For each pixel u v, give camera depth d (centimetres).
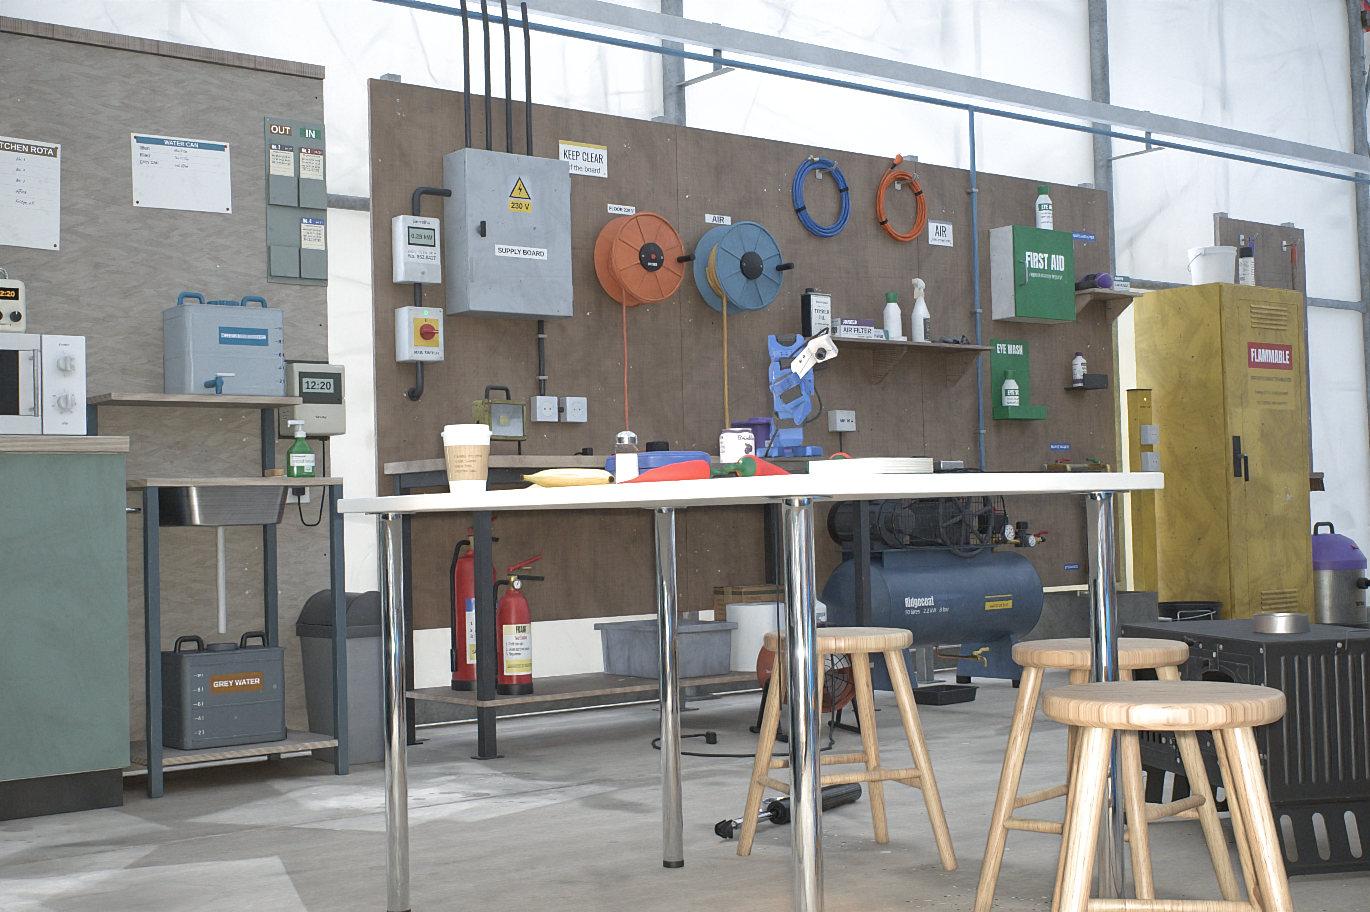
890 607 625.0
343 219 582.8
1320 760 316.3
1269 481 770.6
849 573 632.9
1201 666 330.5
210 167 511.7
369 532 584.3
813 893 219.7
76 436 424.0
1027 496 738.2
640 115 663.1
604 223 605.7
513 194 565.0
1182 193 876.5
